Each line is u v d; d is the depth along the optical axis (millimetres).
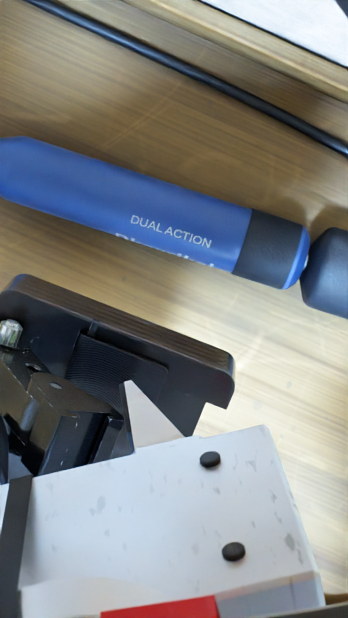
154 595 295
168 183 610
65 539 334
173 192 604
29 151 599
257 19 598
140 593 293
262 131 636
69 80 629
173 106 633
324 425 642
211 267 636
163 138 633
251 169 636
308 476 642
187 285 636
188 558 316
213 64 633
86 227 632
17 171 596
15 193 602
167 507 338
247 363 638
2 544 319
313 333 640
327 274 598
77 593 287
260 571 306
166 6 602
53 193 598
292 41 610
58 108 629
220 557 314
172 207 599
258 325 638
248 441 358
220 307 637
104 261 633
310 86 633
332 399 642
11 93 628
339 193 639
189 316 636
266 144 636
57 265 631
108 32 624
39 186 598
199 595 303
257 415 639
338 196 639
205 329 637
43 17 628
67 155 603
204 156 634
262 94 635
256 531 321
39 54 628
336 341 641
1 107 628
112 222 603
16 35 627
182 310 636
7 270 630
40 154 599
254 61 632
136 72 631
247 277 612
